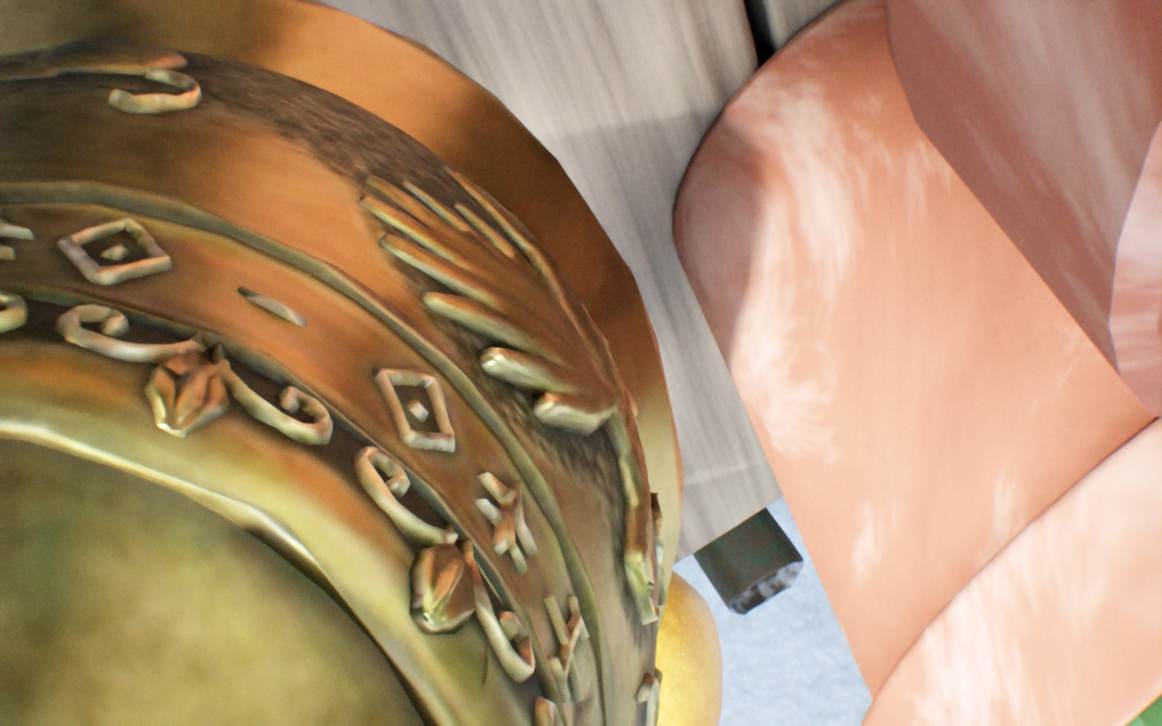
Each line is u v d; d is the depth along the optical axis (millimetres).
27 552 93
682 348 527
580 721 118
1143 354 190
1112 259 174
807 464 430
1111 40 158
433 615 99
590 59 412
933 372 400
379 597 98
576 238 160
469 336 124
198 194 119
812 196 428
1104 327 187
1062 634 366
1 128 123
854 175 422
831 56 435
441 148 155
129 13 154
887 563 407
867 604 417
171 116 126
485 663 101
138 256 110
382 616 98
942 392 398
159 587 95
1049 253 188
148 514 95
